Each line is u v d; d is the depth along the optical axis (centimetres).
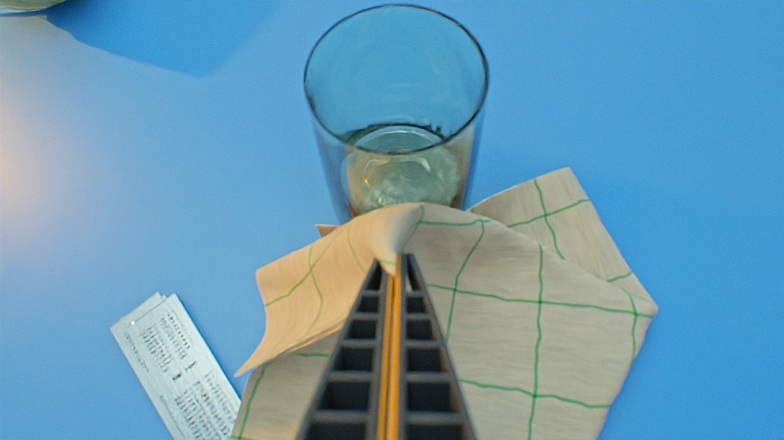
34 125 25.6
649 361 19.6
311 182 23.6
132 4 29.2
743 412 18.7
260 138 24.8
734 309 20.4
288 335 18.4
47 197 23.7
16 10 29.3
